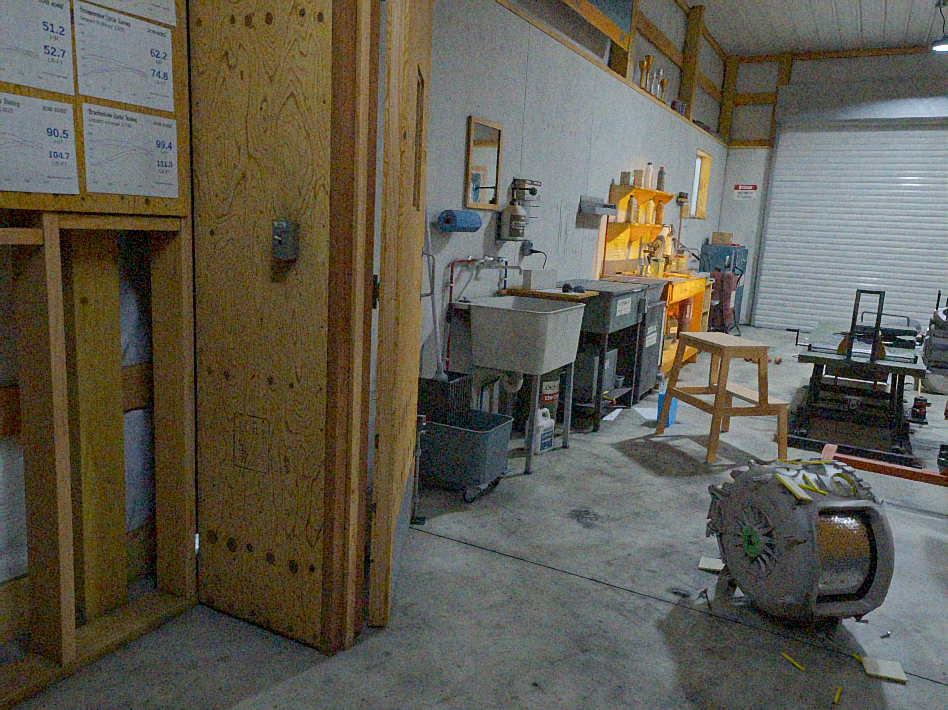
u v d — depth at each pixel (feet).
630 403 17.662
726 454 14.435
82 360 6.969
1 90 5.559
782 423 14.267
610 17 17.965
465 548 9.691
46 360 6.224
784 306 33.502
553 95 15.666
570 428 15.605
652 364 18.634
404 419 8.384
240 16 6.648
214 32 6.813
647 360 18.121
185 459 7.588
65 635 6.671
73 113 6.049
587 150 17.916
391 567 7.770
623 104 19.860
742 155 33.701
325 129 6.387
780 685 7.202
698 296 23.704
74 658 6.785
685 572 9.393
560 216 16.938
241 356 7.218
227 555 7.686
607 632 7.913
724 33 29.885
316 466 6.958
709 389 15.637
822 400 19.426
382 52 10.272
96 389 7.136
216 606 7.866
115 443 7.400
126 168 6.515
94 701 6.449
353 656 7.238
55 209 6.017
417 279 9.224
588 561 9.527
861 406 19.028
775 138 32.719
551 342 12.508
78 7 5.984
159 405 7.657
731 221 34.288
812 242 32.707
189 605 7.895
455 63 12.010
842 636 8.152
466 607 8.242
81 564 7.312
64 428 6.379
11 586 7.164
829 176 32.131
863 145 31.425
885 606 8.879
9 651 7.093
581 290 14.458
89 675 6.786
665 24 24.365
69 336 6.927
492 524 10.494
